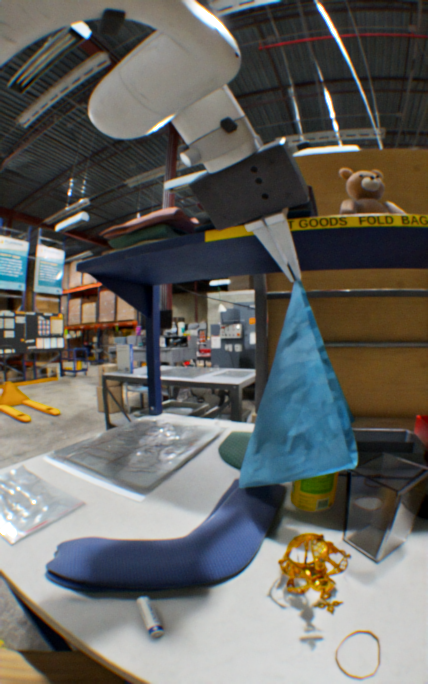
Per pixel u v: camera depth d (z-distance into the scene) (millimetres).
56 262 7376
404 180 729
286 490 449
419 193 714
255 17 2014
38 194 6966
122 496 423
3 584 718
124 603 196
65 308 13118
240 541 295
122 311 11456
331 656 126
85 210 8136
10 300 7279
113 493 430
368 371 838
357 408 856
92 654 131
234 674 119
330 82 3277
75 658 184
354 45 2310
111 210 9093
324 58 2762
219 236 486
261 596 215
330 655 127
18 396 4085
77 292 13841
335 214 844
